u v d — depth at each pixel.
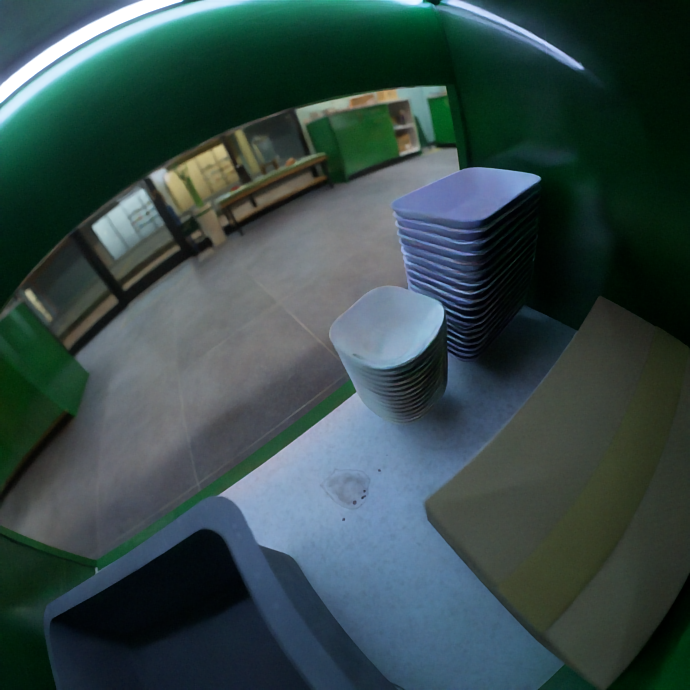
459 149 0.335
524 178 0.261
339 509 0.297
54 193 0.107
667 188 0.122
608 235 0.226
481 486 0.150
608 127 0.143
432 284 0.316
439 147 3.293
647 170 0.133
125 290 2.312
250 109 0.168
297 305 1.134
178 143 0.152
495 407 0.326
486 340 0.324
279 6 0.115
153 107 0.123
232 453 0.690
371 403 0.326
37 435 0.966
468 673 0.109
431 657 0.137
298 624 0.113
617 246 0.222
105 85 0.088
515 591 0.092
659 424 0.110
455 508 0.146
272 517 0.308
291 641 0.103
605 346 0.177
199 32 0.102
